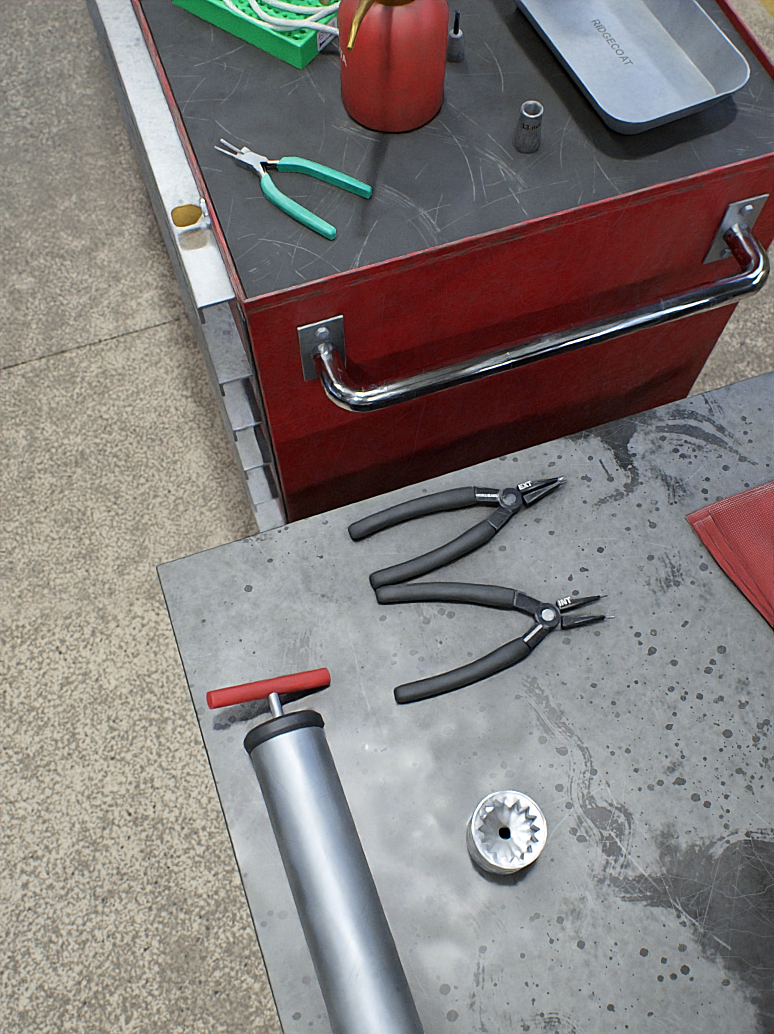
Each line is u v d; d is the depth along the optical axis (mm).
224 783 670
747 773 675
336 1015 571
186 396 1851
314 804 614
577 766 676
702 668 706
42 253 1994
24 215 2036
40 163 2098
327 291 768
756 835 657
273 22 852
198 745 1572
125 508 1751
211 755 678
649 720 690
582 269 865
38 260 1987
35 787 1543
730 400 803
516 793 619
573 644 714
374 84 783
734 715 692
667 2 860
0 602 1674
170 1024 1403
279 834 618
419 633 716
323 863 598
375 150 820
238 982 1427
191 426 1823
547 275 855
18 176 2082
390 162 815
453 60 862
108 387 1859
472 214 791
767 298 1956
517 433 1122
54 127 2142
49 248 2000
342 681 701
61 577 1694
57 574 1696
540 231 795
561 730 687
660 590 732
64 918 1462
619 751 681
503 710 693
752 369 1884
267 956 624
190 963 1437
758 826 660
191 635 715
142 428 1821
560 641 714
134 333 1912
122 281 1965
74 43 2254
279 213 791
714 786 671
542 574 737
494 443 1125
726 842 655
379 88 785
